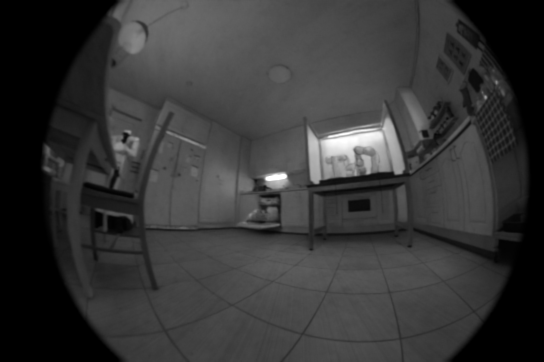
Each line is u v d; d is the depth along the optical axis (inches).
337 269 33.92
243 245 64.55
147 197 59.53
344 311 15.07
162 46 32.41
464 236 16.03
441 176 30.79
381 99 83.17
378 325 9.33
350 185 55.10
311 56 58.48
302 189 104.84
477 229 9.87
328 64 62.78
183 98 79.80
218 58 55.06
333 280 27.44
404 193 70.18
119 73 28.16
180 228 78.61
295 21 37.27
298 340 9.95
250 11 30.25
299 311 16.77
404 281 17.91
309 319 14.41
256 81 77.43
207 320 11.59
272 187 147.74
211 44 44.55
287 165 128.88
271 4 27.56
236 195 133.46
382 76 61.99
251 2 25.31
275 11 31.58
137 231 45.71
